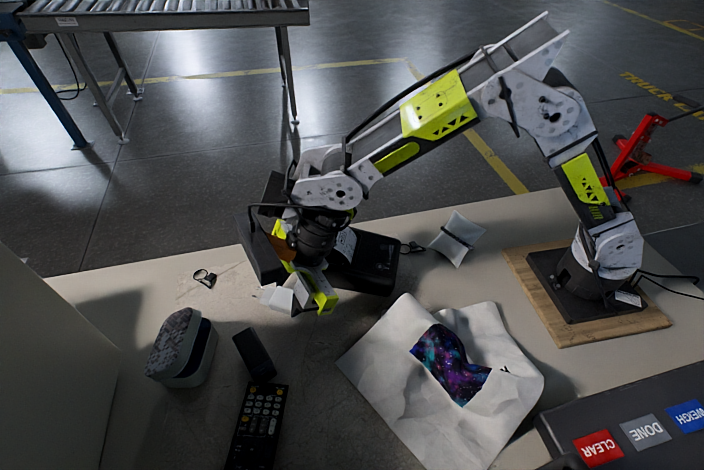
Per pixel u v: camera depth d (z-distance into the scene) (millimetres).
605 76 3385
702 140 2628
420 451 446
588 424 442
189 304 588
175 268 640
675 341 567
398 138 384
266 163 2297
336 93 2997
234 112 2737
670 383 481
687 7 5068
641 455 421
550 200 796
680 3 5207
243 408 456
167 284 616
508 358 510
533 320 586
